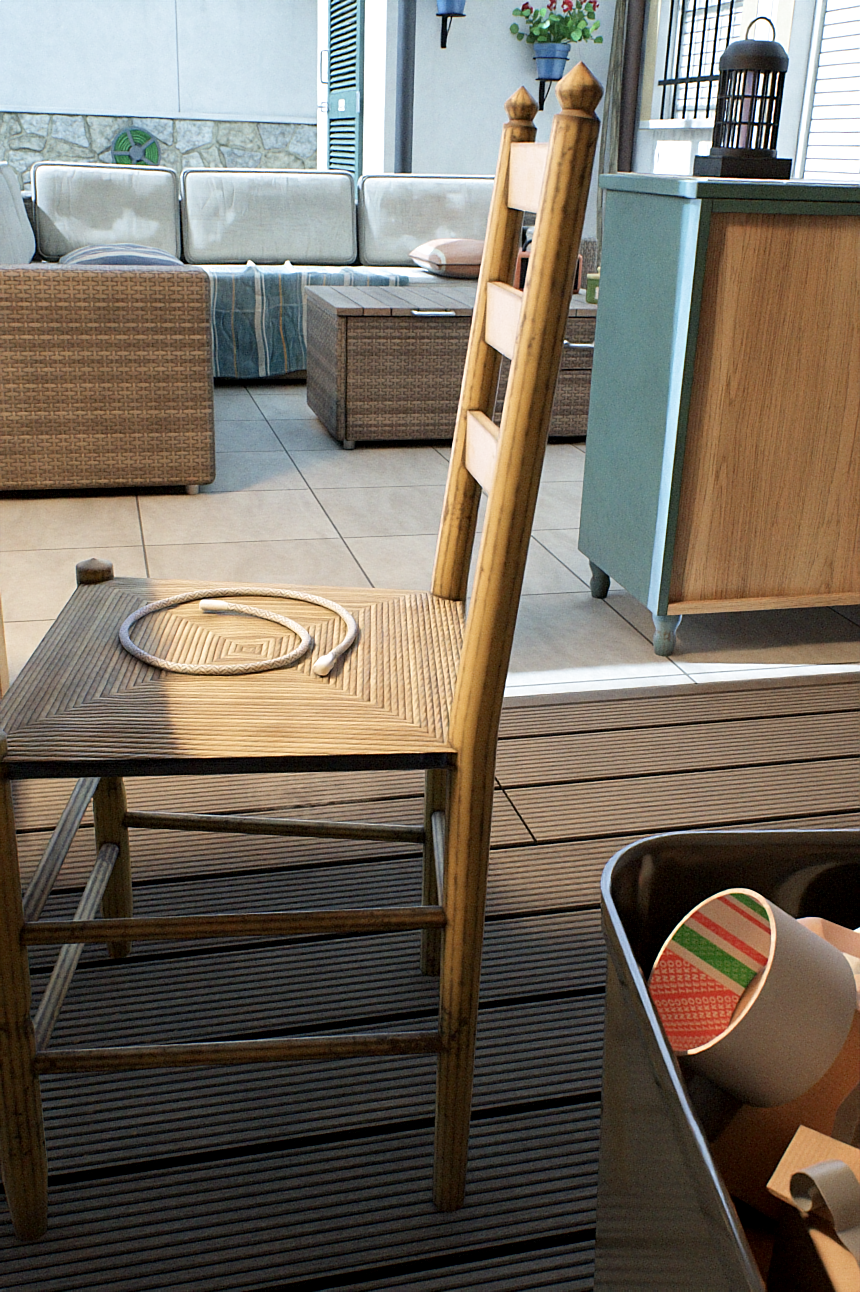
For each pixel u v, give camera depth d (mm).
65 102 9518
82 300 2963
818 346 2137
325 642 1091
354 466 3584
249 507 3144
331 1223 1067
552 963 1419
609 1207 670
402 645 1089
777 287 2080
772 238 2047
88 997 1335
